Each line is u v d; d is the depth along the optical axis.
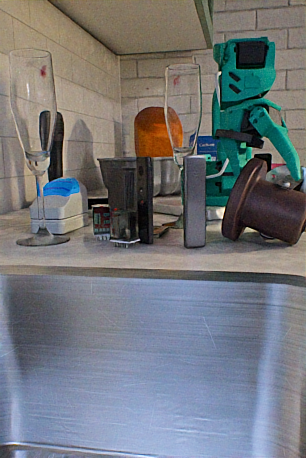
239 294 0.361
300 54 1.478
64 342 0.397
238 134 0.490
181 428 0.386
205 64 1.542
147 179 0.484
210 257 0.434
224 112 0.512
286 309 0.352
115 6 1.024
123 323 0.384
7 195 0.807
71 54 1.105
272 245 0.483
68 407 0.405
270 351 0.360
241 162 0.508
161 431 0.390
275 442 0.366
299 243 0.490
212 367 0.373
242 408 0.373
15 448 0.413
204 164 0.461
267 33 1.485
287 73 1.497
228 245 0.487
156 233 0.538
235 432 0.376
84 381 0.398
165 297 0.374
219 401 0.376
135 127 1.022
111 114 1.463
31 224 0.571
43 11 0.944
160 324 0.377
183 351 0.376
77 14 1.076
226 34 1.510
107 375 0.393
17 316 0.403
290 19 1.463
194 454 0.386
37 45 0.918
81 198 0.619
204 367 0.375
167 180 1.009
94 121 1.291
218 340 0.369
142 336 0.382
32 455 0.403
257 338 0.363
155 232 0.545
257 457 0.374
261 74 0.494
